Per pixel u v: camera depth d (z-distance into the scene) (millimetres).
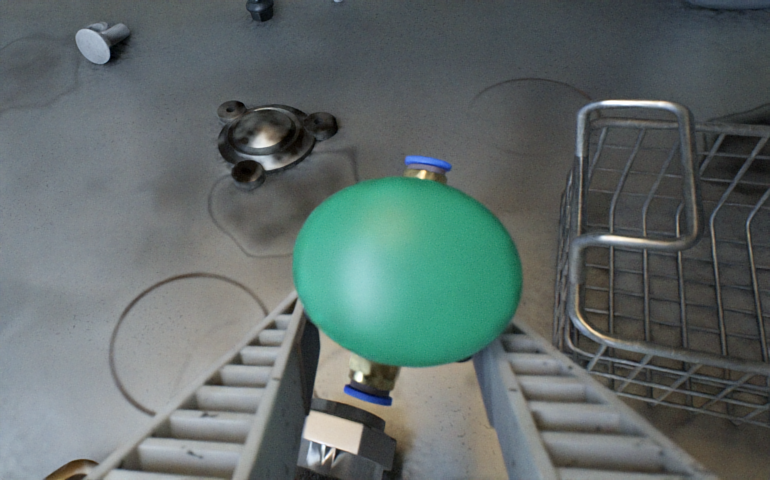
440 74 447
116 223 437
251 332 145
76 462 302
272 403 113
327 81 474
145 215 435
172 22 580
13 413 362
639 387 287
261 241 395
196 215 422
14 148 521
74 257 427
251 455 98
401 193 119
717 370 283
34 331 396
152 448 103
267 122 432
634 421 97
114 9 623
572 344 249
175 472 103
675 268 317
